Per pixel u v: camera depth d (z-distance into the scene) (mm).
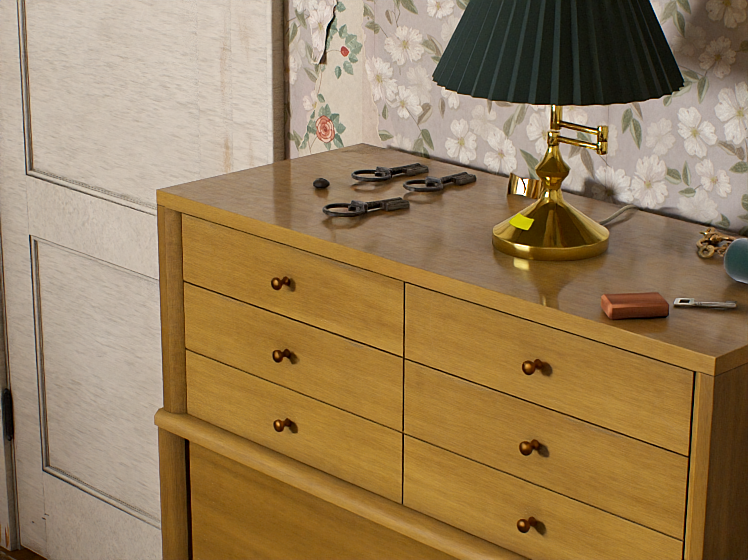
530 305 2161
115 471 3705
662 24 2489
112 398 3656
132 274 3506
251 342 2578
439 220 2487
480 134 2774
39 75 3601
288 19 3027
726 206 2477
